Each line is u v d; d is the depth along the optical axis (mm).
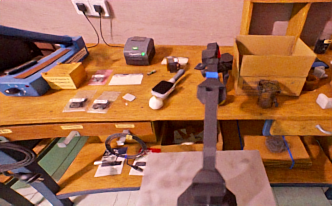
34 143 1412
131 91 972
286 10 1349
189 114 849
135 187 1261
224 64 955
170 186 720
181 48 1406
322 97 902
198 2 1292
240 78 910
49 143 1438
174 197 689
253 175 764
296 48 1025
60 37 1066
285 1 1123
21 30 900
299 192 1471
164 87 929
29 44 1324
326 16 1390
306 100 956
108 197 1405
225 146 1428
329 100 879
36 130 880
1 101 891
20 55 1274
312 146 1551
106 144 893
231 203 670
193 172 766
